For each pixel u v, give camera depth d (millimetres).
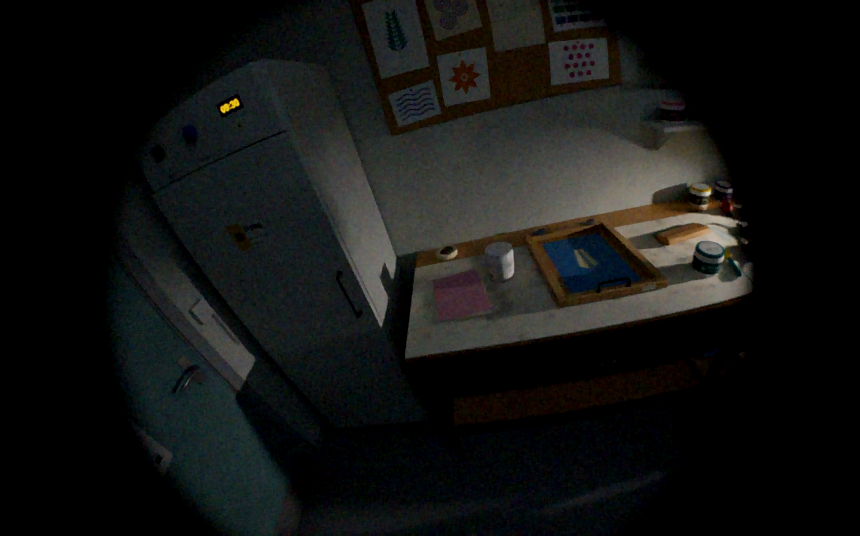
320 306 1158
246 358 1337
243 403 1258
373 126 1269
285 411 1520
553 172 1355
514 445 1474
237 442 1170
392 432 1722
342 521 1365
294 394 1625
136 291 875
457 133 1275
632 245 1128
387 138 1299
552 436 1453
